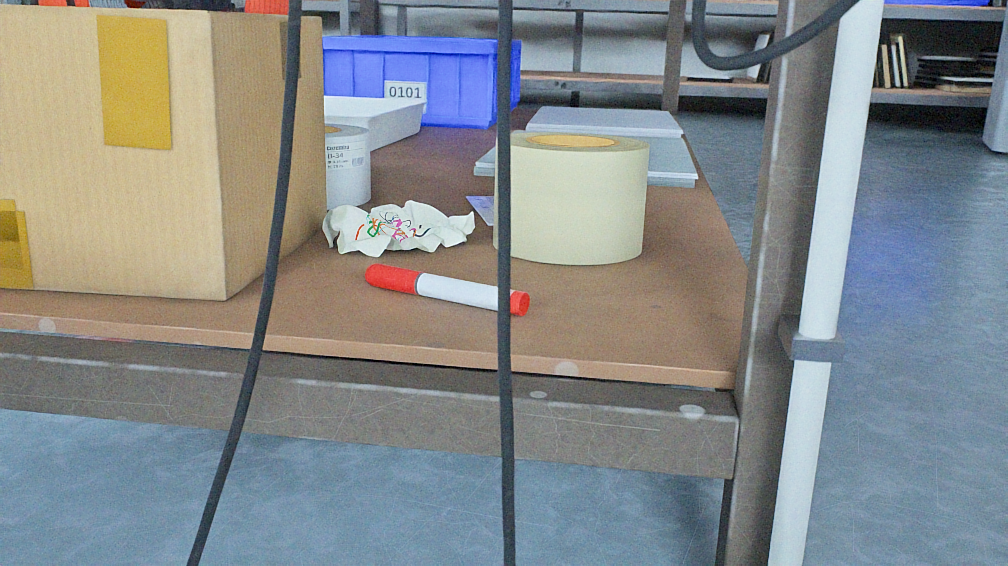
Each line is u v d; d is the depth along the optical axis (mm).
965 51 4103
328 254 780
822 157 427
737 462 510
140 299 639
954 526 678
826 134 423
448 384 536
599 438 517
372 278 678
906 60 3515
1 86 608
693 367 543
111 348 576
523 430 523
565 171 744
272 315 614
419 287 659
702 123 3681
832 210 425
